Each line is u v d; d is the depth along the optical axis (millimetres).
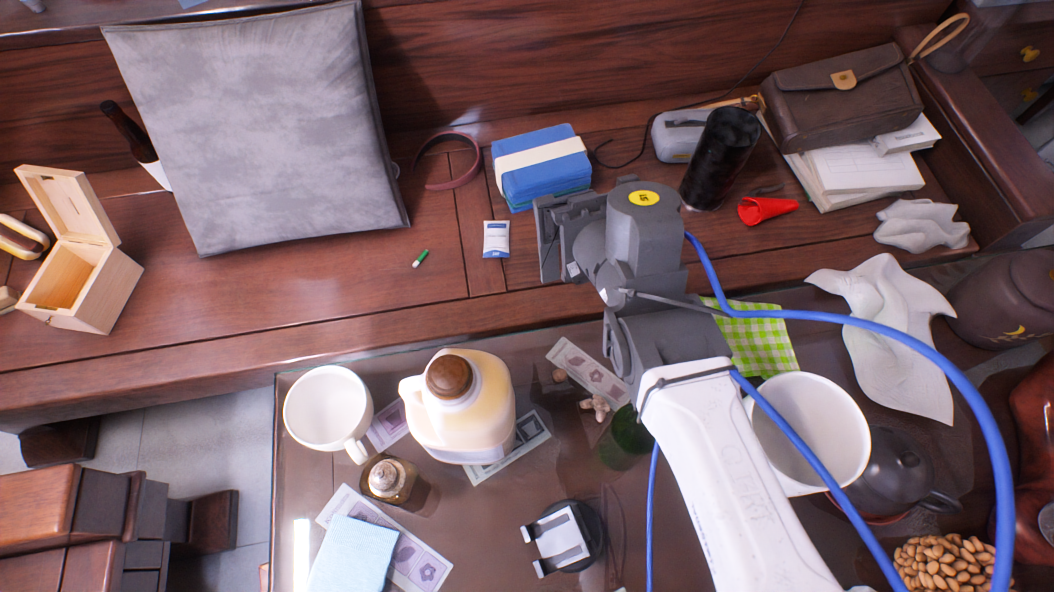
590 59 1130
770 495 305
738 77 1252
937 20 1248
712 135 954
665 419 354
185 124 881
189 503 1139
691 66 1197
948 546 610
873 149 1117
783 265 1065
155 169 1057
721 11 1081
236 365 971
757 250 1082
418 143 1206
